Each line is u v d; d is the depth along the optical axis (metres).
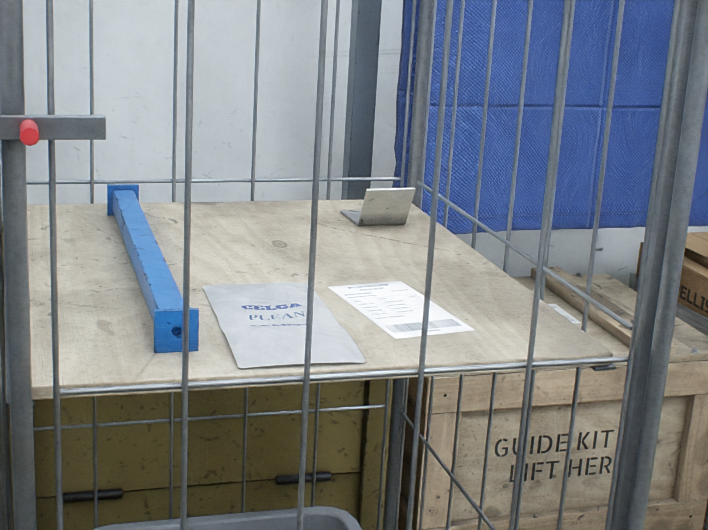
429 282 0.878
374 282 1.159
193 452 1.619
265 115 2.098
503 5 1.738
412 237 1.331
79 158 2.026
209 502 1.656
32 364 0.904
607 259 2.391
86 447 1.572
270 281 1.143
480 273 1.209
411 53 1.474
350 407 1.605
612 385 1.856
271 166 2.129
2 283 1.412
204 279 1.137
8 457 1.478
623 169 1.884
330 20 2.080
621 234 2.383
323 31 0.798
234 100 2.073
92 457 1.578
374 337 1.007
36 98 1.975
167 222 1.334
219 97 2.064
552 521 1.902
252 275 1.158
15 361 0.802
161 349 0.943
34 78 1.964
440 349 0.988
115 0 1.964
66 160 2.020
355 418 1.676
